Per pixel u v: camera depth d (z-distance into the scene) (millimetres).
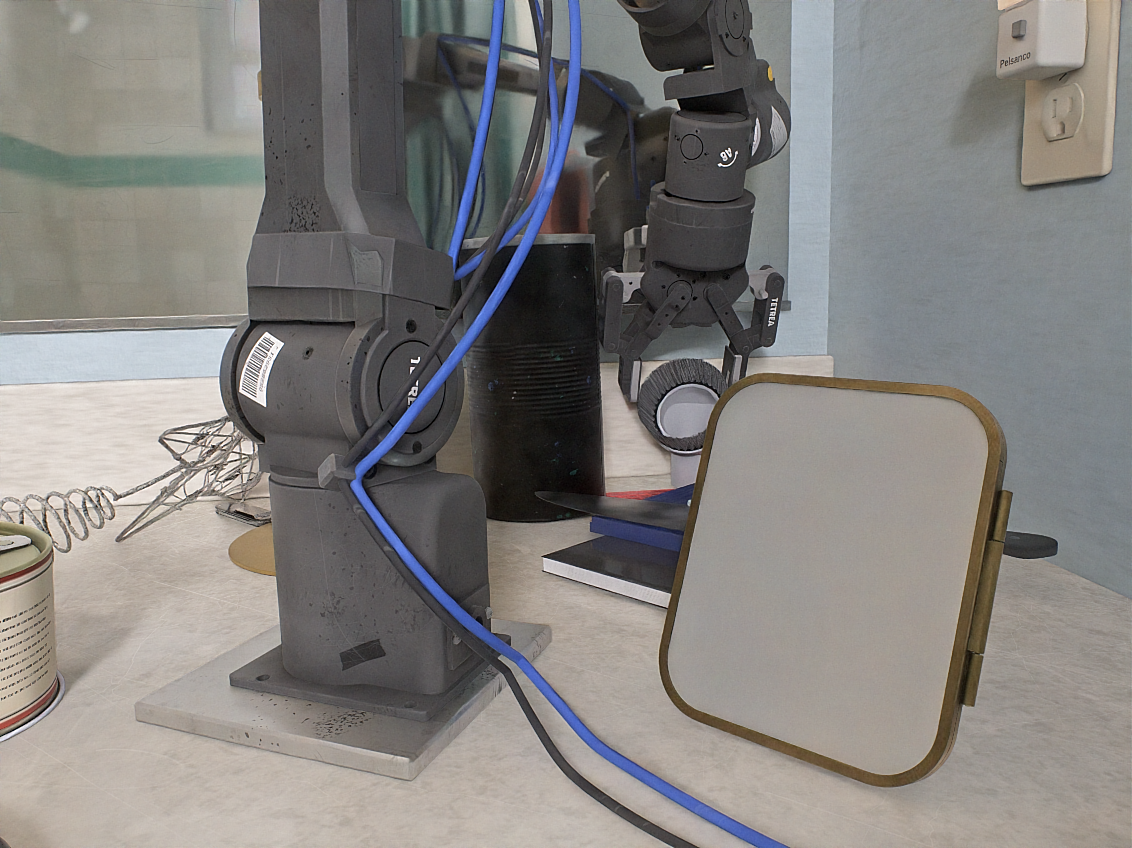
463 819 289
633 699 371
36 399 682
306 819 290
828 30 767
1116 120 463
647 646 424
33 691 356
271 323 368
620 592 486
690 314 675
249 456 621
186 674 379
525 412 624
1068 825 278
